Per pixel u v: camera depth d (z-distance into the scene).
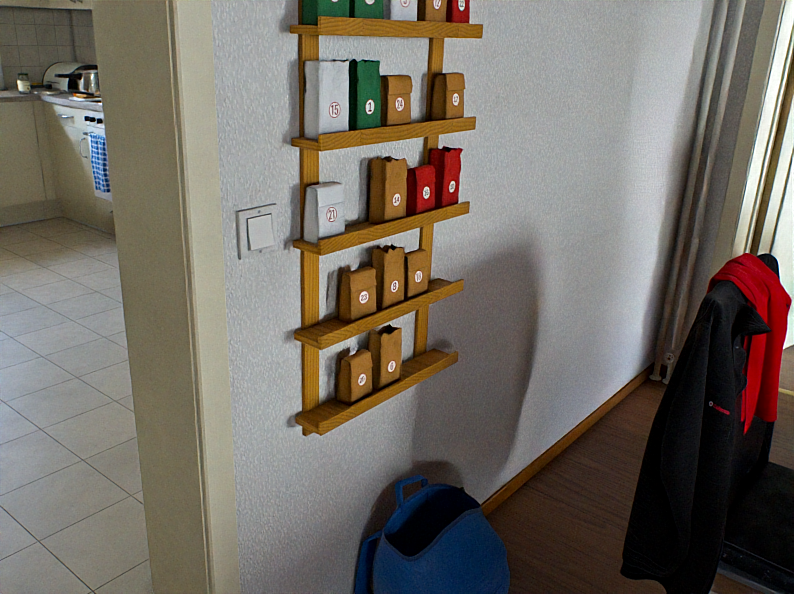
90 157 4.909
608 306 2.701
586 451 2.689
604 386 2.894
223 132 1.169
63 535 2.152
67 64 5.538
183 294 1.201
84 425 2.730
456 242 1.785
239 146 1.201
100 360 3.247
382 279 1.500
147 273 1.257
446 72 1.580
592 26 2.042
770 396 1.621
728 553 1.508
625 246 2.677
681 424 1.406
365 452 1.714
